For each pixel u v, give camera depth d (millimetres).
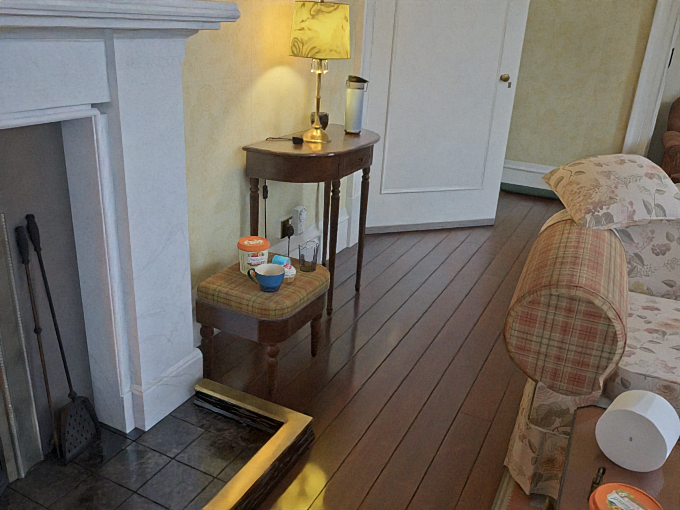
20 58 1273
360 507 1644
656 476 1184
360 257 2870
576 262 1641
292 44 2353
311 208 3060
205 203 2266
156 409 1891
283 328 1992
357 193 3495
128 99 1529
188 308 1946
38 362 1653
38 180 1530
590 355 1526
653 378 1562
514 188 4840
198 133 2142
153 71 1586
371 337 2530
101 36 1436
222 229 2401
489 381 2264
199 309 2074
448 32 3411
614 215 1921
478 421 2031
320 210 3158
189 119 2083
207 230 2313
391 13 3254
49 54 1332
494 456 1870
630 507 942
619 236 2092
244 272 2127
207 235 2320
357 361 2343
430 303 2865
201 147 2174
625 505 946
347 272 3159
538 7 4466
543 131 4726
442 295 2958
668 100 4578
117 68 1477
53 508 1562
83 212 1622
